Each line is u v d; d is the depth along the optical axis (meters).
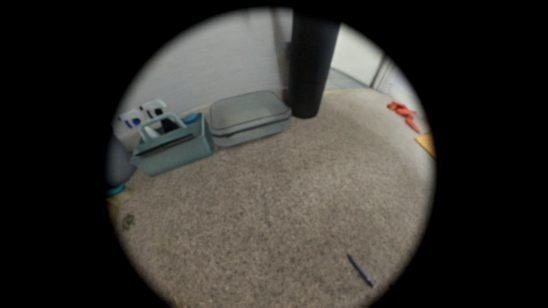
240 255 0.326
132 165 0.481
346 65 1.109
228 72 0.516
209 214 0.392
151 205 0.406
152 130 0.451
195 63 0.429
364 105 0.775
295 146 0.546
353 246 0.324
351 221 0.365
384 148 0.538
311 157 0.511
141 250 0.315
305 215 0.385
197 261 0.313
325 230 0.356
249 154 0.527
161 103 0.381
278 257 0.322
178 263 0.306
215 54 0.432
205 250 0.331
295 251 0.329
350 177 0.454
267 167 0.489
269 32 0.423
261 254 0.327
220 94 0.589
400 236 0.320
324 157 0.509
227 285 0.282
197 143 0.447
